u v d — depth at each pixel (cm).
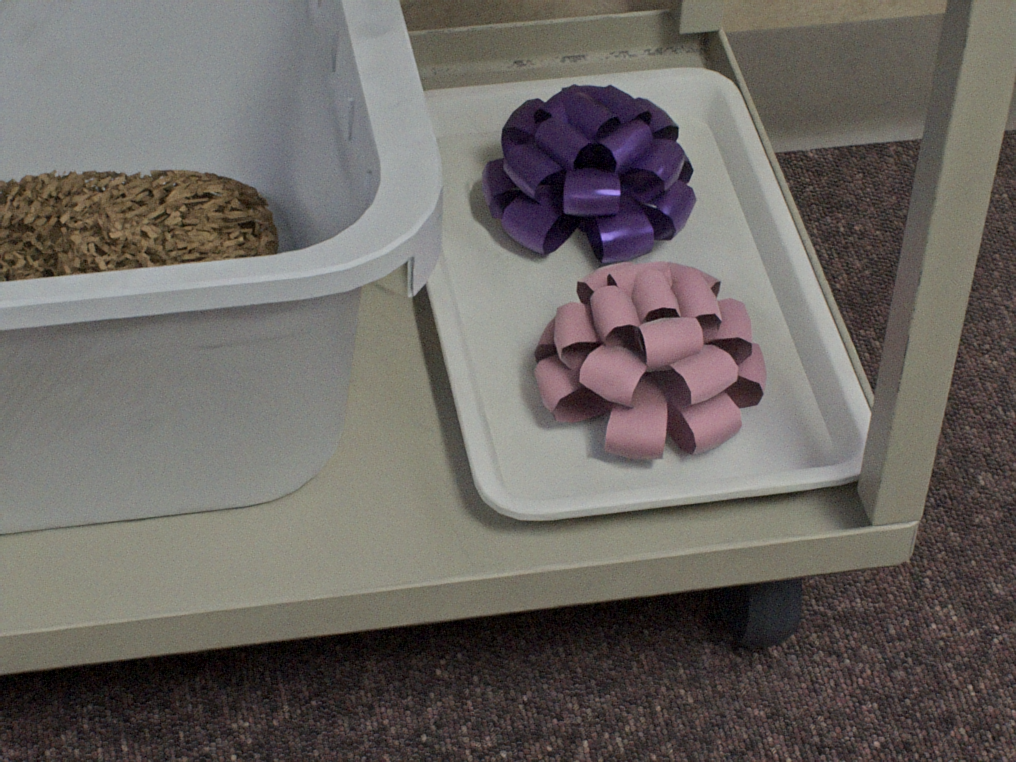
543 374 139.8
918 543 153.8
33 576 133.0
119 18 147.8
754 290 149.9
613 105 150.1
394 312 148.2
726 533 136.6
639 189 150.7
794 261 147.9
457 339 142.4
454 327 143.1
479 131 159.1
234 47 149.9
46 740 141.4
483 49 164.2
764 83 176.7
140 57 149.7
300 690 144.5
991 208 176.4
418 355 145.7
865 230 174.4
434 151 127.4
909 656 147.5
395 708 143.7
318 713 143.3
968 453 159.4
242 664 145.7
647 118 151.0
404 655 146.5
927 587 151.3
